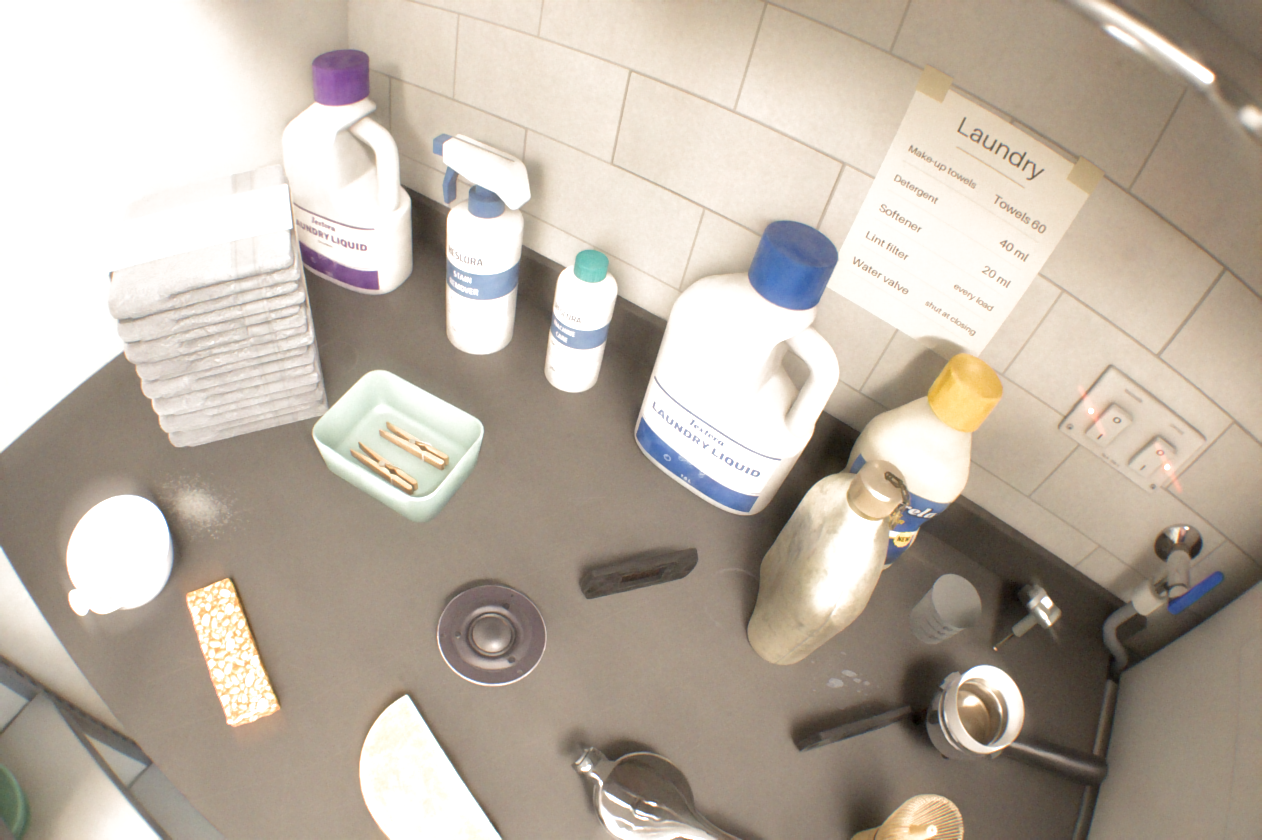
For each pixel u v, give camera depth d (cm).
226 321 49.3
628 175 61.3
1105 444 48.1
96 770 63.6
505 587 55.1
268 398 57.4
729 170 55.4
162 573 45.2
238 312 48.8
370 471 59.4
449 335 70.5
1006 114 39.4
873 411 62.6
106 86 44.9
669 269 65.8
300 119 60.4
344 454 60.0
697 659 53.7
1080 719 53.6
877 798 47.6
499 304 66.1
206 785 39.7
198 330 48.3
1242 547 44.5
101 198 51.3
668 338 55.6
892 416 51.8
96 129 46.6
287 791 41.1
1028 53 35.6
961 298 50.3
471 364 69.7
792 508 64.9
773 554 56.9
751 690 52.6
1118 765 47.0
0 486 49.5
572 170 64.4
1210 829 30.0
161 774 99.2
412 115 70.7
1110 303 42.6
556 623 53.9
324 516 56.0
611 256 68.8
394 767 41.8
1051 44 34.2
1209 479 44.1
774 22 44.7
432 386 67.1
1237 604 42.1
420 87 67.3
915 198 47.6
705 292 52.3
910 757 50.1
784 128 50.2
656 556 54.2
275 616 49.5
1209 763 34.9
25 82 37.0
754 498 60.5
